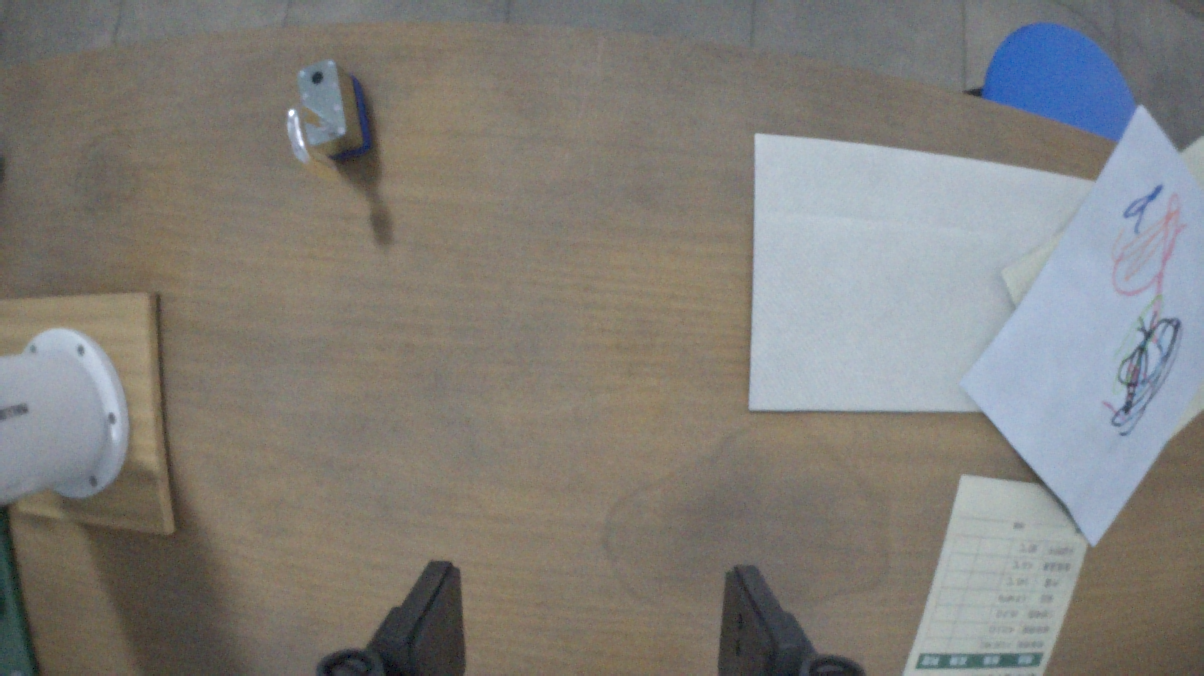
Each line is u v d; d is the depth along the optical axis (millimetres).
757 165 357
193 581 378
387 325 362
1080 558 399
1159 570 406
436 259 358
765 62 350
